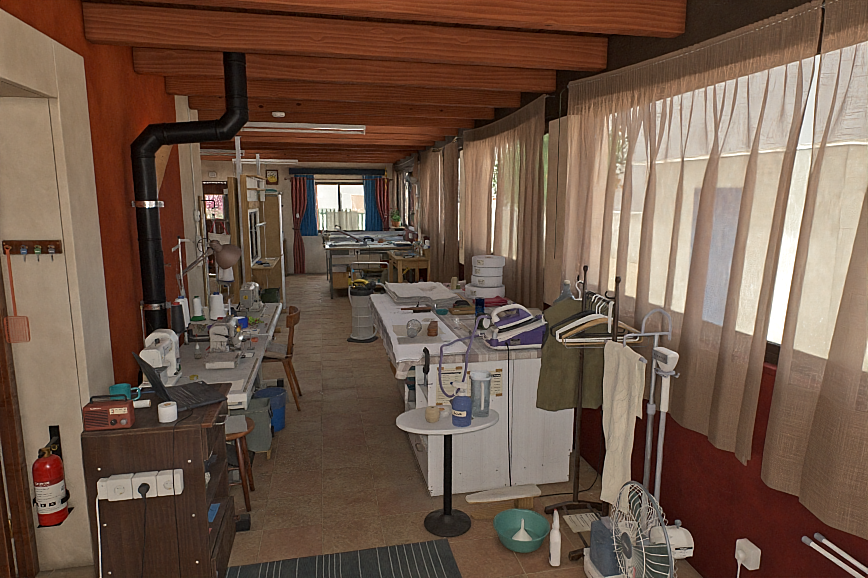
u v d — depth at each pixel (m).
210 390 2.505
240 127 3.221
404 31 2.960
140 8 2.689
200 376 2.969
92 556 2.627
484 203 5.494
